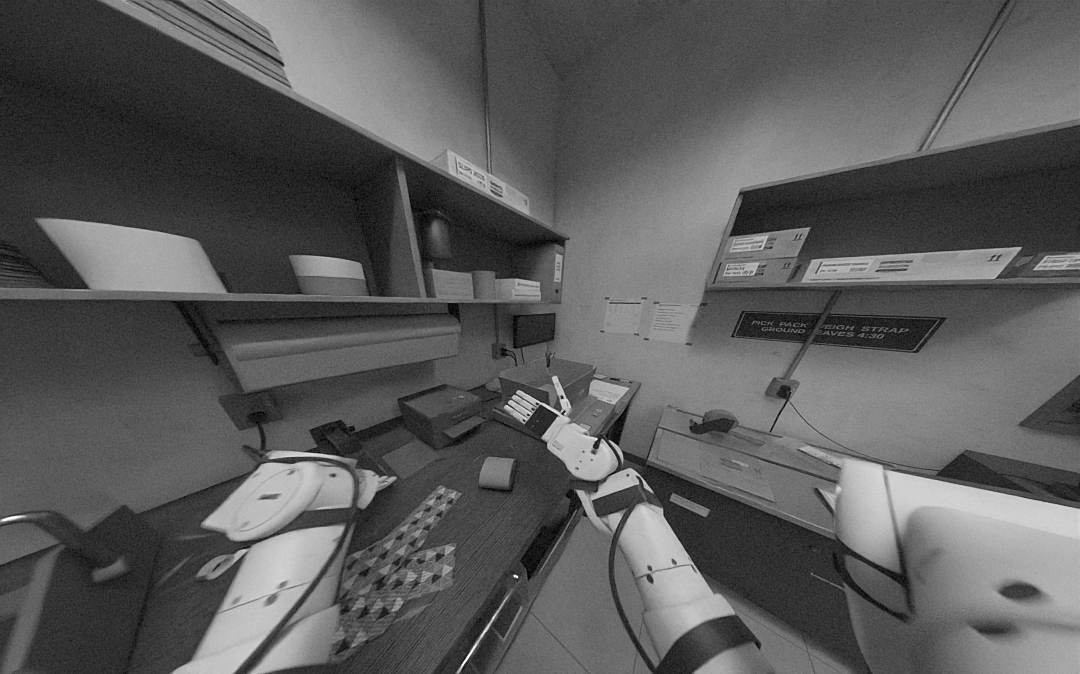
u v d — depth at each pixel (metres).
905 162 0.533
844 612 0.643
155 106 0.332
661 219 1.057
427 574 0.381
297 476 0.233
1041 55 0.532
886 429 0.862
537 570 0.663
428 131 0.721
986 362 0.699
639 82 0.949
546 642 0.750
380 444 0.720
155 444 0.478
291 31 0.474
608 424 0.869
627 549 0.263
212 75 0.283
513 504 0.519
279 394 0.610
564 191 1.274
